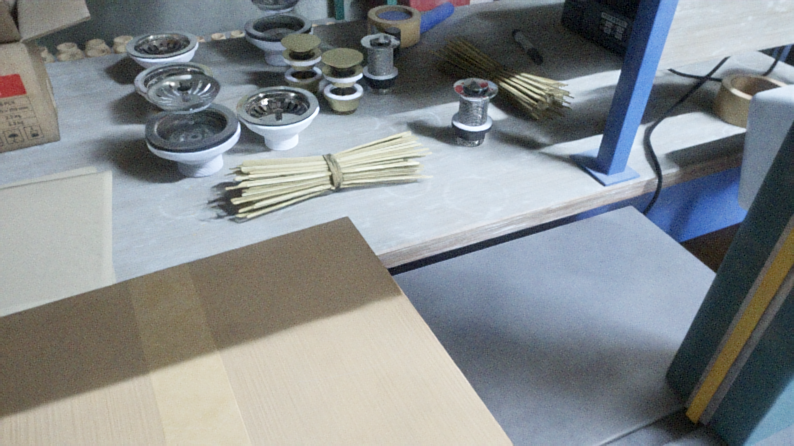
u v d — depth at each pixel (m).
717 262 1.511
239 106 0.829
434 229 0.725
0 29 0.737
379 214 0.746
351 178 0.762
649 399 0.566
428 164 0.837
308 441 0.345
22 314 0.416
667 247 0.738
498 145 0.880
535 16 1.300
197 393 0.369
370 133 0.899
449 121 0.933
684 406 0.562
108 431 0.348
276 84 1.020
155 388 0.371
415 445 0.345
